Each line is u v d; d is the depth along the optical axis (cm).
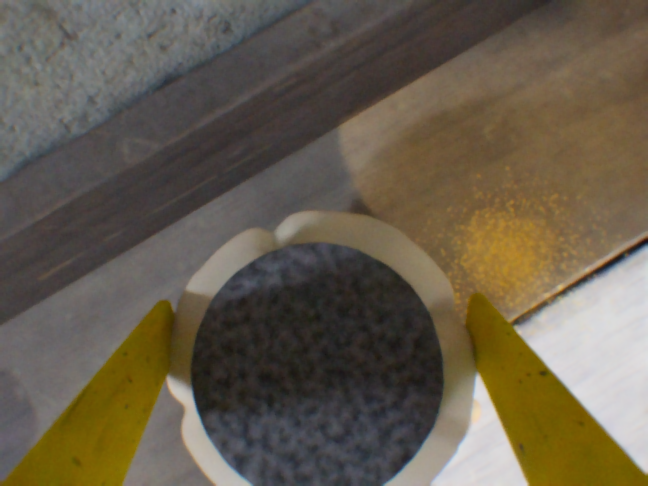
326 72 17.1
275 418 11.6
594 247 21.2
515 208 21.6
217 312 12.0
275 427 11.5
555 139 22.1
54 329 21.8
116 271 22.1
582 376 20.3
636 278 20.8
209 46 15.9
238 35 16.2
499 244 21.3
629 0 23.0
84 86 14.4
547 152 22.0
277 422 11.5
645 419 19.9
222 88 15.8
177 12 13.8
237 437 11.6
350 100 20.5
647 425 19.8
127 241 21.0
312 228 13.0
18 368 21.6
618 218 21.3
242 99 15.7
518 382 10.1
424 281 12.6
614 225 21.3
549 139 22.1
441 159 22.2
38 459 8.4
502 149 22.1
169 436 20.7
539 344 20.6
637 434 19.8
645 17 22.9
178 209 20.9
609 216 21.4
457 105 22.6
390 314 11.7
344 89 19.2
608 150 21.9
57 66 13.2
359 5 16.0
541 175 21.8
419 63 21.0
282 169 22.5
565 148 22.0
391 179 22.2
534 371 10.2
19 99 13.5
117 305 21.8
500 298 21.0
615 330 20.5
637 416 19.9
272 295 12.0
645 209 21.3
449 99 22.7
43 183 15.5
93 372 21.4
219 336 11.9
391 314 11.7
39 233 16.2
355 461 11.3
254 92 15.8
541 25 23.1
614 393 20.1
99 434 9.2
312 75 16.7
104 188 15.9
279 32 16.0
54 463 8.3
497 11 20.6
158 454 20.6
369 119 22.7
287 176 22.5
